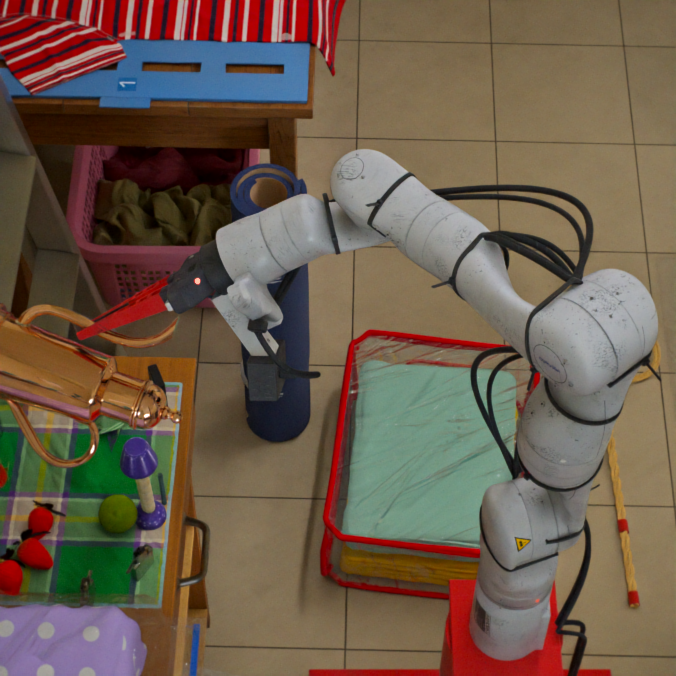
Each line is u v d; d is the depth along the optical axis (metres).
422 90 3.650
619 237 3.409
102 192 3.260
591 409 1.612
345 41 3.738
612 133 3.579
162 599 2.035
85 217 3.193
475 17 3.787
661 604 2.920
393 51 3.721
